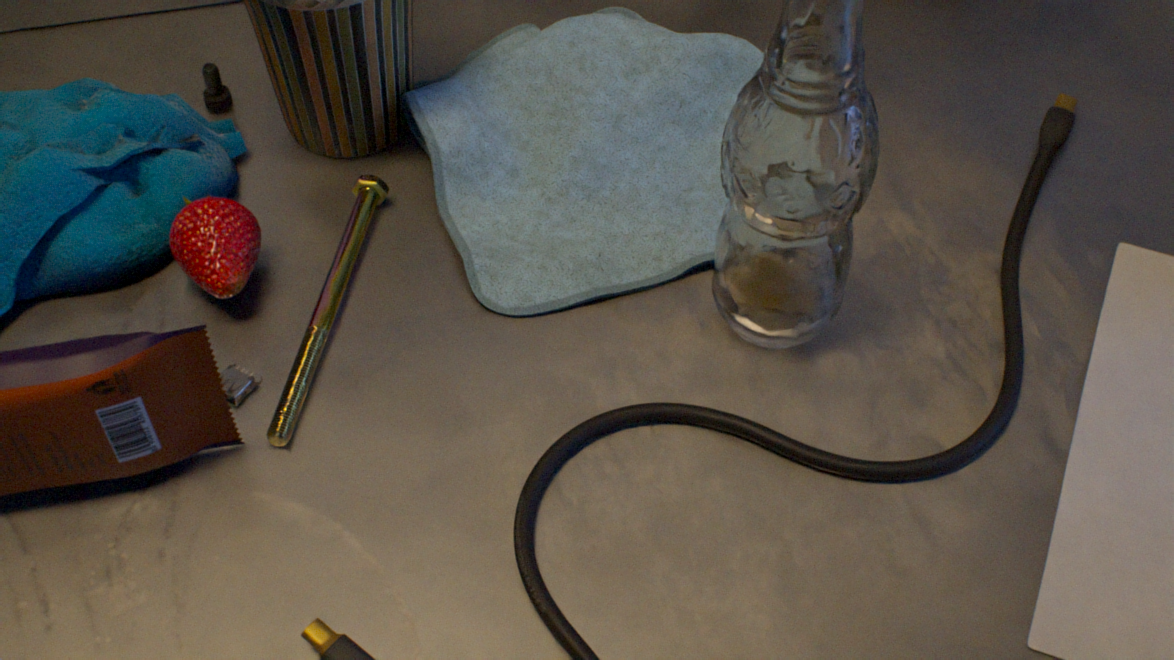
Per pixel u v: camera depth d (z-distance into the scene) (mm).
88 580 525
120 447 526
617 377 583
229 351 592
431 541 535
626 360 588
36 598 521
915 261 622
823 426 567
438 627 513
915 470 546
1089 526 537
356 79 622
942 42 713
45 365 496
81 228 596
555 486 550
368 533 537
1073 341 594
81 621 515
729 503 545
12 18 713
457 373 584
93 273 601
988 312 604
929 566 528
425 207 643
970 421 569
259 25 607
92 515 542
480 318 603
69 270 598
